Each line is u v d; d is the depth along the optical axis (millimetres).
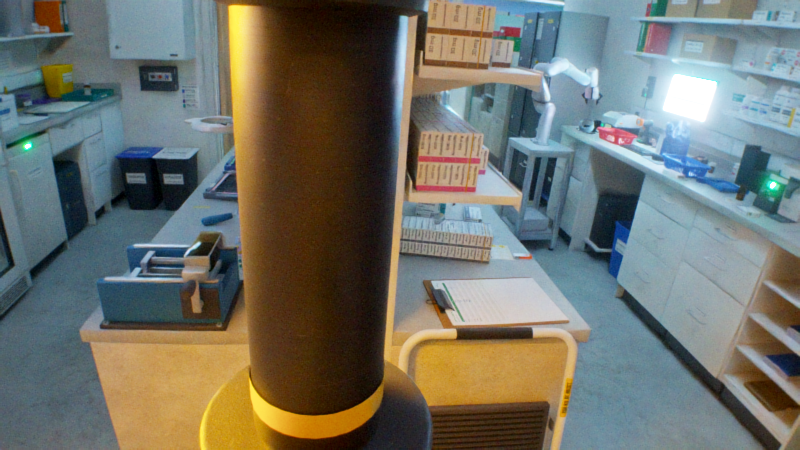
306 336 81
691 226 2409
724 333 2151
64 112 3062
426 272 1326
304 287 77
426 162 922
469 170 940
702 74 3085
